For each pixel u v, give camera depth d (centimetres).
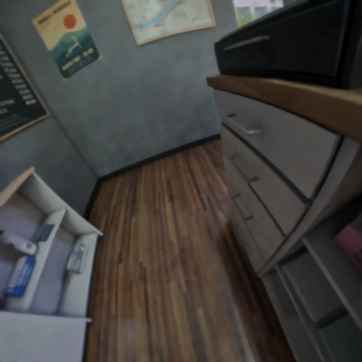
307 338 32.4
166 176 163.9
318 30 8.5
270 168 28.6
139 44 105.6
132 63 117.6
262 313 52.1
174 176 159.8
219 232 97.8
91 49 97.3
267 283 57.3
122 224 127.2
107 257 102.9
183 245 97.7
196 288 73.0
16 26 59.5
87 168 175.4
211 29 107.0
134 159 190.8
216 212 111.2
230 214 90.8
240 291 64.8
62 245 96.5
